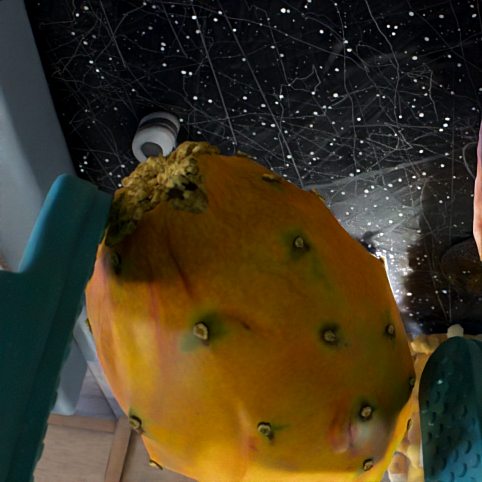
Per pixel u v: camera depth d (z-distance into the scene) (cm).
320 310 14.1
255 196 14.2
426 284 50.2
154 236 13.0
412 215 44.0
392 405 16.0
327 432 14.8
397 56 34.1
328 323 14.1
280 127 38.3
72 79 35.7
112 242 13.2
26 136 32.6
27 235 37.2
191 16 32.4
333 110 37.1
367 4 31.7
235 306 13.3
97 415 311.5
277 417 14.0
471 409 15.5
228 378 13.5
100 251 14.1
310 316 14.0
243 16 32.4
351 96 36.3
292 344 13.8
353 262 15.4
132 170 41.5
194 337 13.2
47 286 10.9
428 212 43.7
